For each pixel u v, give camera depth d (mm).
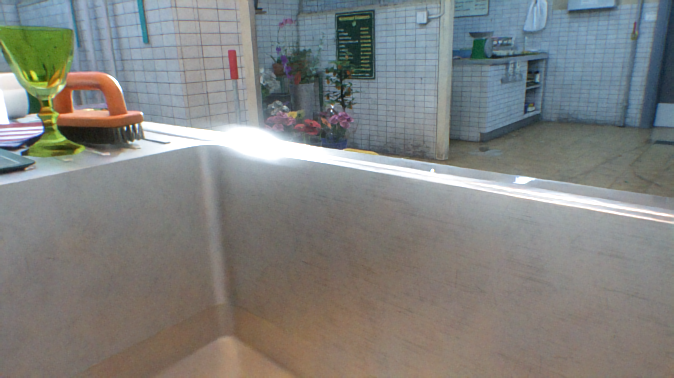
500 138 4906
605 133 4958
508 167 3768
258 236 635
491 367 439
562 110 5703
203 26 1999
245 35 2181
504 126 5084
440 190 435
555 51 5593
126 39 2175
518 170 3670
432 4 3785
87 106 790
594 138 4733
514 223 395
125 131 682
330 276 558
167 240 636
